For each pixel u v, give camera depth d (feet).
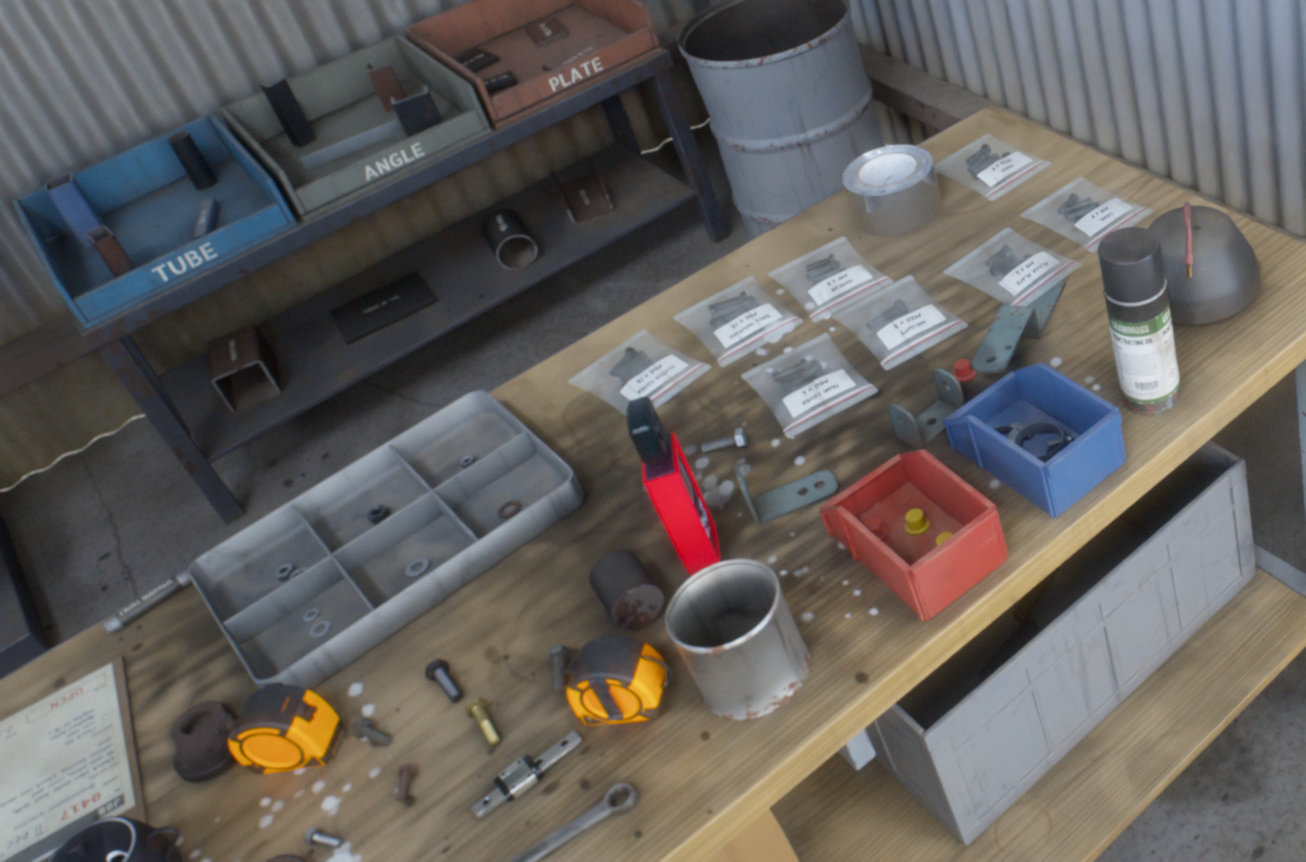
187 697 4.086
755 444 4.789
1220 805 6.524
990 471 4.550
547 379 5.212
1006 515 4.395
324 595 4.372
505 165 11.357
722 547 4.400
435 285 9.996
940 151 6.296
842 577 4.248
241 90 9.671
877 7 10.843
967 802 5.350
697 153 10.540
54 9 8.659
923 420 4.786
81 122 8.981
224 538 8.712
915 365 5.055
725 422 4.901
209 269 8.213
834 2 9.930
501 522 4.575
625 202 10.673
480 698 3.931
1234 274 4.999
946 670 6.181
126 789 3.803
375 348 9.423
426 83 9.857
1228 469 5.976
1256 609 6.317
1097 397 4.443
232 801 3.760
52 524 8.982
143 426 9.775
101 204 8.797
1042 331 5.135
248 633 4.229
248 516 8.865
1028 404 4.799
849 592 4.195
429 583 4.255
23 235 8.917
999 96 10.318
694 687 3.954
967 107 10.246
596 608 4.238
